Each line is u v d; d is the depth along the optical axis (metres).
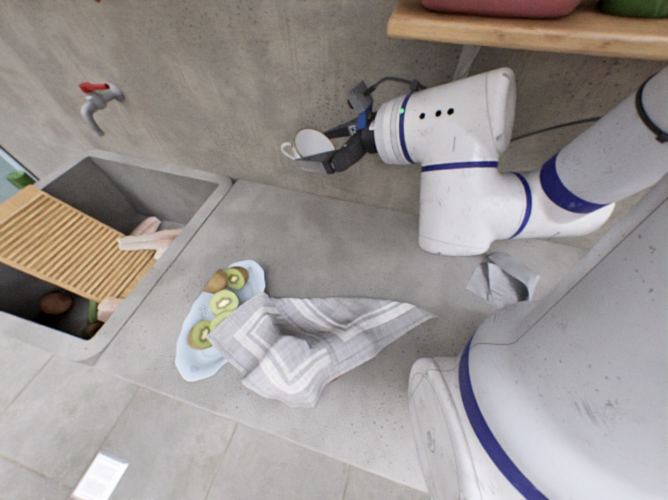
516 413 0.171
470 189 0.340
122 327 0.572
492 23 0.295
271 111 0.635
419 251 0.681
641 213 0.116
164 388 0.499
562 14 0.292
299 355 0.432
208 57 0.577
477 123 0.315
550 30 0.283
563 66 0.427
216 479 1.035
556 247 0.686
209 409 0.479
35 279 0.864
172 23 0.544
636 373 0.113
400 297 0.606
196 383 0.503
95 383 1.234
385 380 0.505
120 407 1.178
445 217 0.358
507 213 0.350
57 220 0.808
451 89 0.332
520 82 0.457
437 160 0.351
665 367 0.104
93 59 0.664
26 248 0.753
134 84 0.687
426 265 0.656
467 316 0.579
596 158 0.273
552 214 0.347
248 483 1.027
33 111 0.887
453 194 0.347
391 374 0.511
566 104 0.464
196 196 0.930
